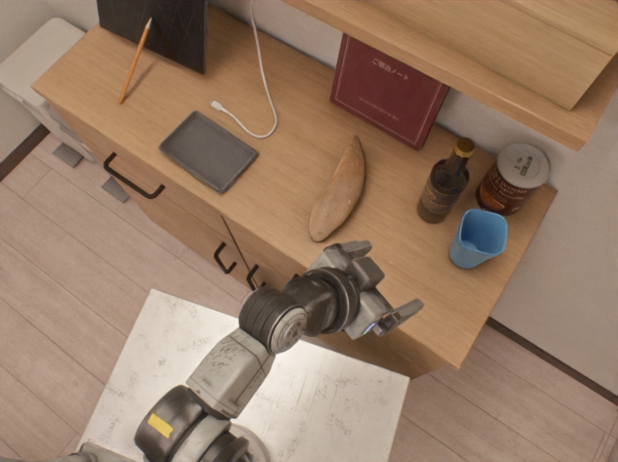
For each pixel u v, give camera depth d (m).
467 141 0.600
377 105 0.804
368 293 0.427
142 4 0.820
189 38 0.817
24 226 1.667
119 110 0.872
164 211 1.187
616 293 0.956
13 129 1.671
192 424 0.316
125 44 0.929
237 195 0.802
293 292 0.377
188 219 1.070
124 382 0.724
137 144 0.844
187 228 1.187
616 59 0.470
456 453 1.372
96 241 1.640
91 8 1.365
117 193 1.663
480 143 0.835
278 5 0.858
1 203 1.702
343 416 0.700
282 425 0.697
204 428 0.314
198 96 0.879
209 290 1.567
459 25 0.450
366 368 0.724
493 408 1.413
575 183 0.774
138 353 0.740
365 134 0.840
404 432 1.395
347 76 0.800
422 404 1.422
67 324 1.536
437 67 0.474
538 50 0.418
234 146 0.833
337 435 0.690
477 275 0.742
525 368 1.452
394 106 0.784
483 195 0.755
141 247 1.628
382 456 0.679
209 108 0.868
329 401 0.708
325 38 0.855
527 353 1.469
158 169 0.825
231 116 0.861
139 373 0.729
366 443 0.685
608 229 0.816
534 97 0.455
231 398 0.329
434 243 0.763
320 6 0.504
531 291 1.166
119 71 0.905
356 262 0.419
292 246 0.767
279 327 0.336
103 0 0.856
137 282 1.582
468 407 1.416
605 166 0.707
